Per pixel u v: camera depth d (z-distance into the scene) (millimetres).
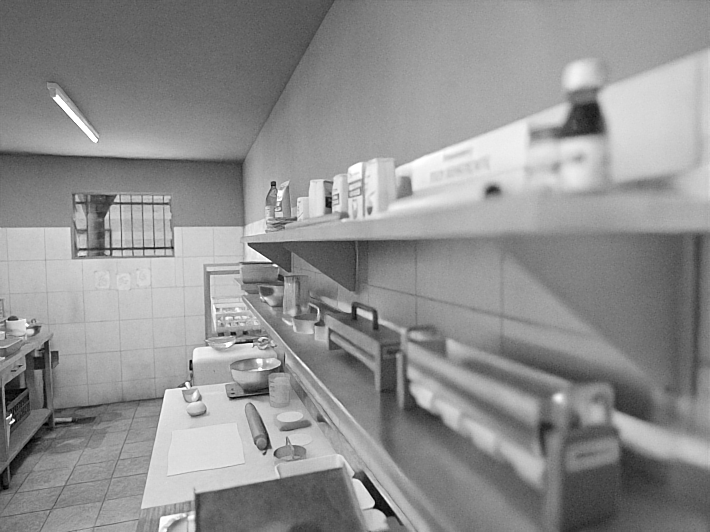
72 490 3044
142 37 1951
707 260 467
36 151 4236
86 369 4658
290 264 2504
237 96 2772
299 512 901
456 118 923
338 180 1301
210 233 5018
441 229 442
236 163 5086
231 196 5082
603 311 447
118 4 1674
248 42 2025
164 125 3414
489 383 524
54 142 3887
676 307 482
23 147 4052
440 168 795
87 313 4641
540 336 705
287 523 877
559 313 666
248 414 1992
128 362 4789
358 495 1331
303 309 1777
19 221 4413
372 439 644
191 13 1756
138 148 4207
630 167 548
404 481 539
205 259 5011
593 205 336
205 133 3687
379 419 717
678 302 483
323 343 1266
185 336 4973
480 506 475
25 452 3610
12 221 4394
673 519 443
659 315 474
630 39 548
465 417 596
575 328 638
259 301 2204
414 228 497
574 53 631
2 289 4383
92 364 4674
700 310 475
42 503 2885
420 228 483
